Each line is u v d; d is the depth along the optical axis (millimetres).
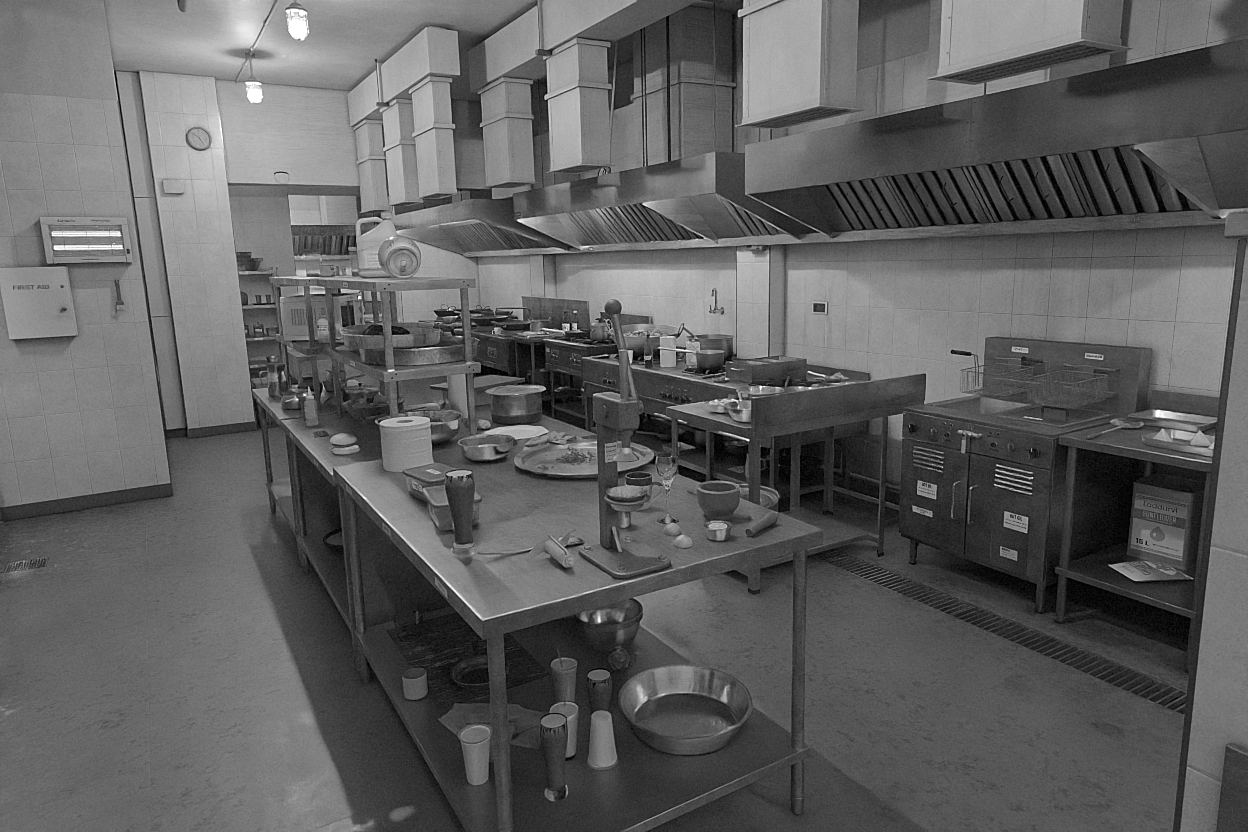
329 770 2673
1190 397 3635
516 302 10193
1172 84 2779
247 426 8181
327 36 6328
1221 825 1001
